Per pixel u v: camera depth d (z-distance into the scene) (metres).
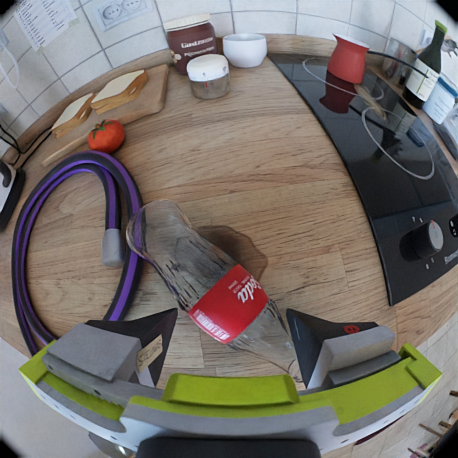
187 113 0.243
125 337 0.068
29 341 0.134
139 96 0.259
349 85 0.237
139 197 0.184
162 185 0.200
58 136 0.264
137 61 0.297
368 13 0.145
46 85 0.247
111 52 0.258
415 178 0.160
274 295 0.149
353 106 0.213
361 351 0.055
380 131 0.191
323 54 0.307
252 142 0.207
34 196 0.202
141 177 0.209
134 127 0.251
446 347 0.540
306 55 0.293
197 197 0.189
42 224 0.214
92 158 0.197
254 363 0.130
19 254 0.183
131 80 0.247
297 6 0.196
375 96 0.224
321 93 0.228
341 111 0.209
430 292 0.118
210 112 0.237
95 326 0.074
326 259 0.153
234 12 0.226
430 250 0.112
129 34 0.231
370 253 0.148
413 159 0.170
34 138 0.366
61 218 0.210
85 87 0.308
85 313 0.159
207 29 0.208
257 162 0.196
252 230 0.170
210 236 0.173
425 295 0.119
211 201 0.186
